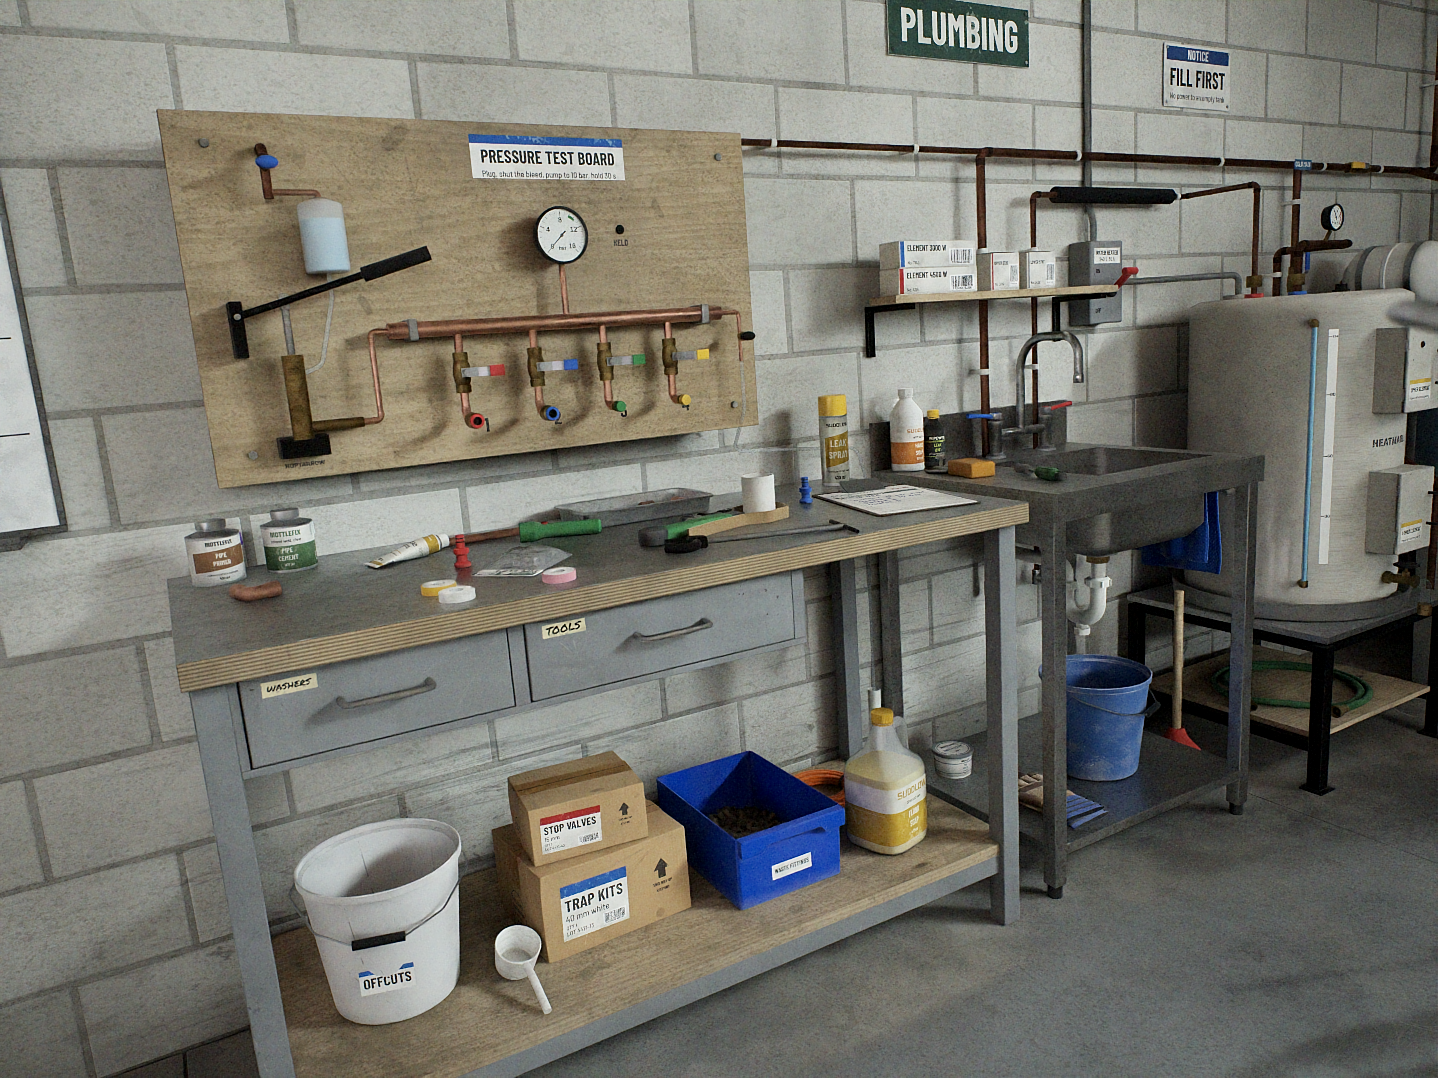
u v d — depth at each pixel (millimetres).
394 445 1806
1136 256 2893
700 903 1940
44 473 1651
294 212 1675
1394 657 3512
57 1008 1778
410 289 1784
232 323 1610
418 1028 1631
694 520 1839
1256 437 2632
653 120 2109
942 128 2487
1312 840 2359
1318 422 2552
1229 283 3115
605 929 1829
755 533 1746
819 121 2310
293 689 1340
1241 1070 1663
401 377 1797
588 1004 1662
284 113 1768
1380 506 2560
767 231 2280
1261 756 2818
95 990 1806
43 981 1762
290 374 1660
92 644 1733
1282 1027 1755
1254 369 2606
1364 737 2891
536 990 1665
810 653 2501
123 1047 1841
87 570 1713
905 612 2638
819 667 2520
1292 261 3173
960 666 2761
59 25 1593
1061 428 2811
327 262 1645
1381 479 2547
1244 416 2646
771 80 2236
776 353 2337
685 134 2004
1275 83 3096
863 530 1772
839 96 2328
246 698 1312
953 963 2000
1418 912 2053
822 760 2565
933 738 2750
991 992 1905
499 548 1842
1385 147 3432
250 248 1650
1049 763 2139
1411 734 2888
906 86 2416
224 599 1579
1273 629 2621
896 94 2406
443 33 1882
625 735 2273
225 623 1425
